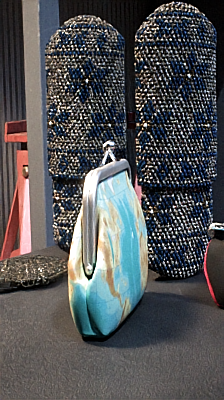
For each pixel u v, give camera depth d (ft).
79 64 1.844
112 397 1.073
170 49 1.610
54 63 1.860
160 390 1.090
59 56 1.853
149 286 1.650
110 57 1.857
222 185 5.214
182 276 1.694
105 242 1.284
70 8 5.263
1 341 1.332
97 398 1.072
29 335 1.358
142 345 1.280
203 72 1.652
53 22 3.204
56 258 1.850
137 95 1.640
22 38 4.967
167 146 1.635
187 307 1.484
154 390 1.091
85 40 1.843
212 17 5.147
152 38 1.606
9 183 4.960
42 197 3.235
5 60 4.876
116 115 1.878
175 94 1.622
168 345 1.275
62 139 1.874
